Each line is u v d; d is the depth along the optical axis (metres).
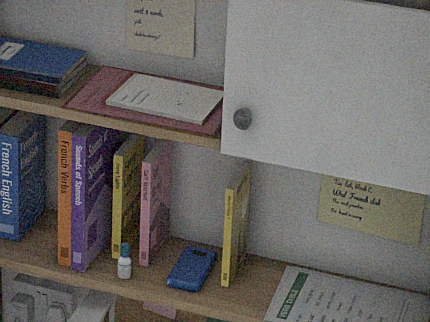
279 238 2.581
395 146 2.177
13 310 2.780
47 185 2.715
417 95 2.136
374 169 2.203
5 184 2.565
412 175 2.184
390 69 2.137
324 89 2.185
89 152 2.440
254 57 2.207
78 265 2.505
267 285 2.506
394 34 2.115
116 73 2.539
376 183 2.210
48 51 2.528
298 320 2.394
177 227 2.648
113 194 2.516
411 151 2.171
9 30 2.625
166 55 2.531
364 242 2.525
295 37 2.172
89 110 2.371
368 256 2.532
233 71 2.228
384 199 2.480
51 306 2.764
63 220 2.493
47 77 2.417
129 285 2.476
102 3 2.539
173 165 2.604
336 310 2.433
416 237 2.479
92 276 2.497
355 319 2.409
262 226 2.585
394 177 2.196
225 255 2.468
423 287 2.515
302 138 2.227
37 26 2.601
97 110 2.373
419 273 2.509
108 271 2.518
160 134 2.337
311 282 2.519
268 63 2.202
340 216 2.518
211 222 2.619
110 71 2.547
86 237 2.491
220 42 2.485
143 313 2.738
